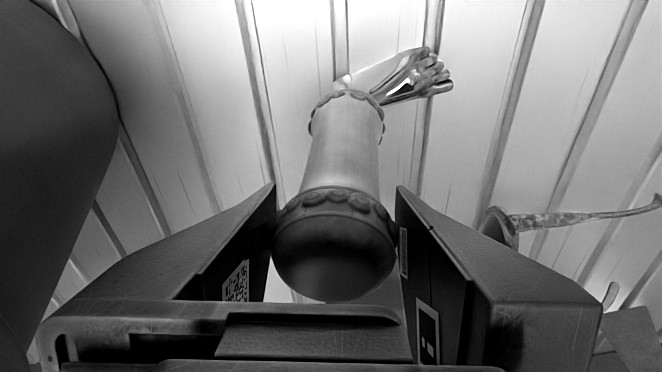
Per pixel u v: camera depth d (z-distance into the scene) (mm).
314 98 252
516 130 258
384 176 289
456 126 259
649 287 353
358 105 186
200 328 58
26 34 191
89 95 219
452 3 211
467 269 75
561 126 255
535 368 67
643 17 210
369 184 139
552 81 236
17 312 147
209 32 228
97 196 318
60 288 406
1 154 146
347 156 148
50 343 59
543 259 337
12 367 135
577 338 66
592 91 238
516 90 244
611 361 412
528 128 257
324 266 116
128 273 71
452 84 235
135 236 347
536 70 232
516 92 244
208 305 61
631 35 217
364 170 145
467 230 96
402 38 224
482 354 67
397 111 254
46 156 171
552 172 278
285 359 52
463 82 239
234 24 224
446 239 90
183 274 71
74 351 62
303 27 223
